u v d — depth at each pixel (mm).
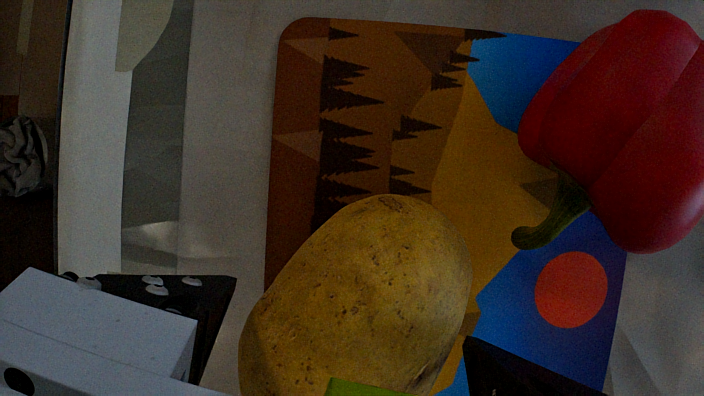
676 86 144
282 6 211
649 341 220
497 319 220
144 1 212
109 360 86
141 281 130
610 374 222
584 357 220
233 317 225
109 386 81
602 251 215
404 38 209
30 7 1116
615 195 149
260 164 218
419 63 210
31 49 1127
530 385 129
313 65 212
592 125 150
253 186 219
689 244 215
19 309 90
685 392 222
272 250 220
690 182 138
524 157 212
